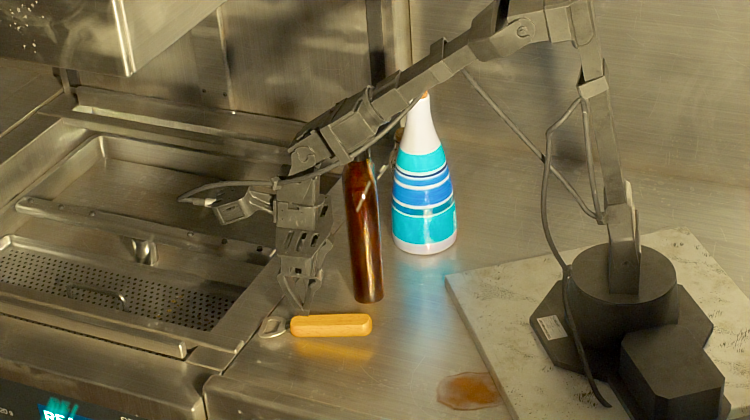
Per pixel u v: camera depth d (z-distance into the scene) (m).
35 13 1.204
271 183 1.390
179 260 1.883
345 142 1.333
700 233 1.656
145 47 1.216
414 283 1.602
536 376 1.406
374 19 1.801
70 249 1.913
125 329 1.529
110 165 2.145
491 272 1.581
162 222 1.978
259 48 1.923
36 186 2.016
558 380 1.397
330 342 1.510
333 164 1.346
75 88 2.137
